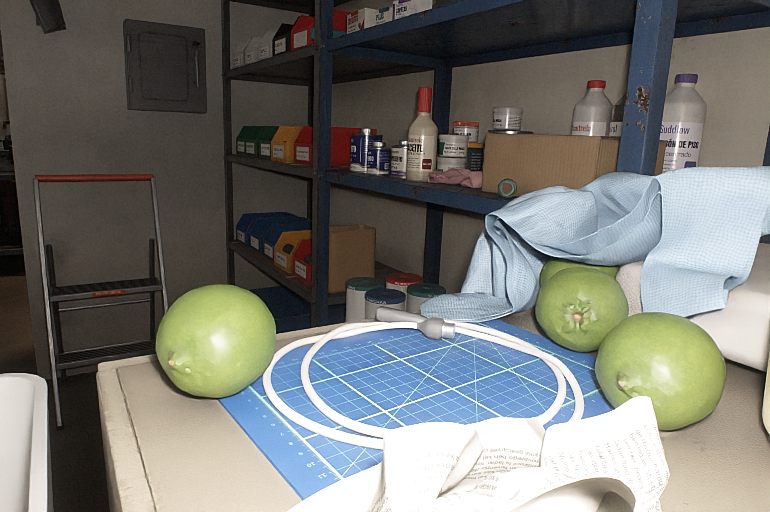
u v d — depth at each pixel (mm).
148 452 243
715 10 925
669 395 253
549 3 941
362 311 1529
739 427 286
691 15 969
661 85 674
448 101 1672
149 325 2364
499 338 386
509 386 321
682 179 368
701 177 363
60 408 1843
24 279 3602
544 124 1389
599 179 490
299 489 219
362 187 1319
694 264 380
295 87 2494
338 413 272
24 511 410
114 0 2035
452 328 384
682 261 384
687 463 251
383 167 1368
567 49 1270
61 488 1535
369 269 1716
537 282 468
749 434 279
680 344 259
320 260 1559
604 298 347
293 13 2416
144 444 249
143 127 2185
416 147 1207
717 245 374
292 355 353
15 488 407
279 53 1779
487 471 213
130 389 302
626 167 702
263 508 210
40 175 1870
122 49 2085
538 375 338
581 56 1274
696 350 258
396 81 1957
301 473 230
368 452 248
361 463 239
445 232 1784
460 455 168
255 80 2338
